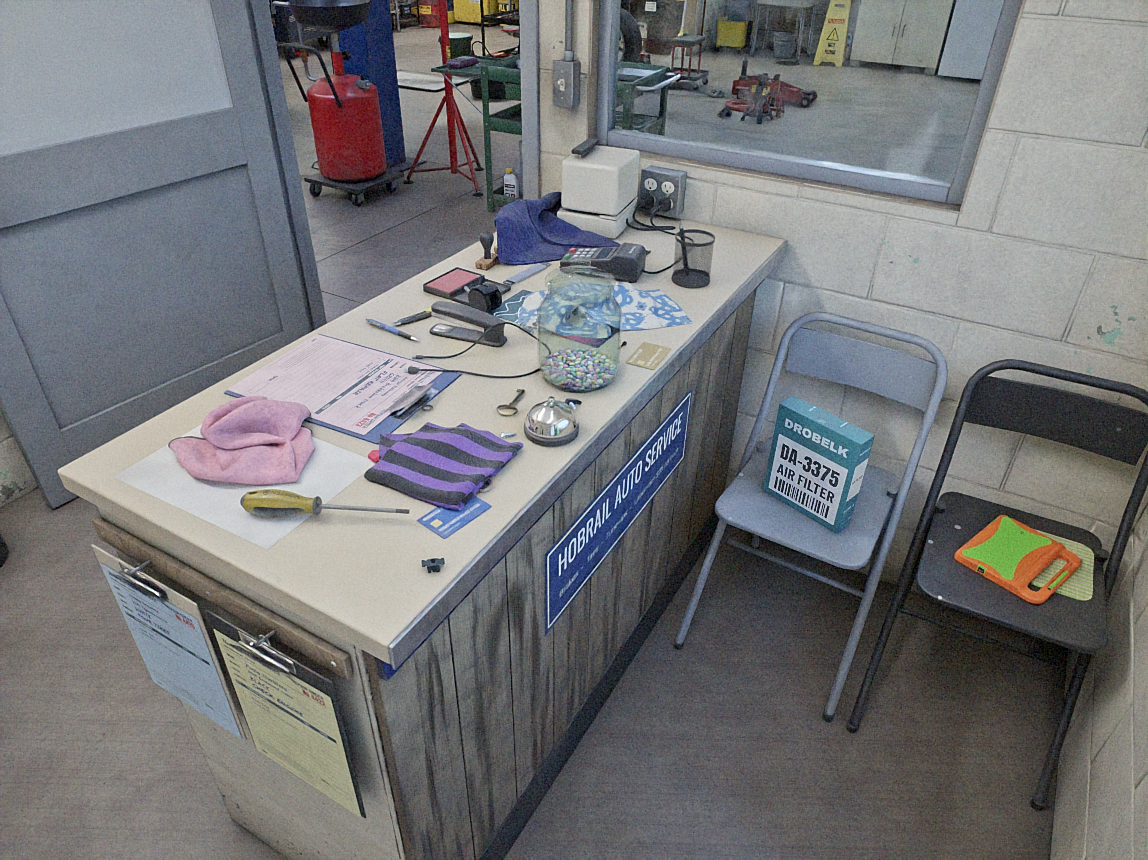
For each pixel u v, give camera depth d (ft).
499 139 19.526
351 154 15.050
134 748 5.845
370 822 4.060
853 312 6.218
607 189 5.891
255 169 8.474
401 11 33.423
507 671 4.337
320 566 3.190
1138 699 4.635
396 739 3.479
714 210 6.397
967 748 5.935
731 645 6.705
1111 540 6.070
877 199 5.711
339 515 3.445
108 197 7.370
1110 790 4.577
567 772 5.733
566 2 6.079
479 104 22.497
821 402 6.749
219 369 8.975
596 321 4.845
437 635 3.520
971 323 5.817
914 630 6.866
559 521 4.341
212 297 8.640
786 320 6.540
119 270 7.730
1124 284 5.197
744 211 6.263
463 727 4.055
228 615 3.661
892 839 5.363
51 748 5.836
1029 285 5.487
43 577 7.245
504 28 32.909
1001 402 5.703
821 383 6.661
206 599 3.592
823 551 5.504
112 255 7.626
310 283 9.744
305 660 3.468
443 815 4.169
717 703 6.230
